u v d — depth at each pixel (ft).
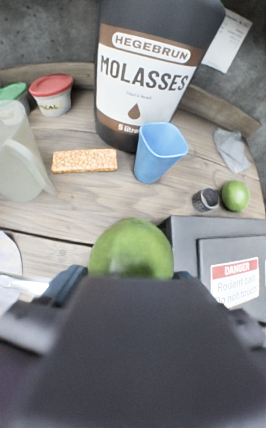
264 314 0.516
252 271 0.560
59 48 0.707
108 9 0.224
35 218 0.749
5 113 0.735
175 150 0.719
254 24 0.335
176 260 0.546
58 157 0.812
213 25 0.229
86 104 1.024
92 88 1.073
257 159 1.651
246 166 1.131
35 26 0.479
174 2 0.167
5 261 0.647
